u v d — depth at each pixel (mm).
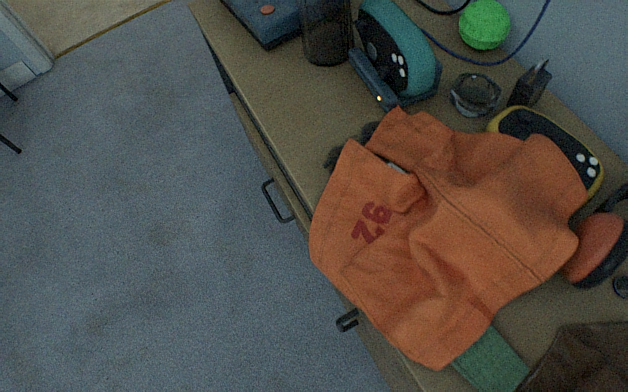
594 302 375
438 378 364
